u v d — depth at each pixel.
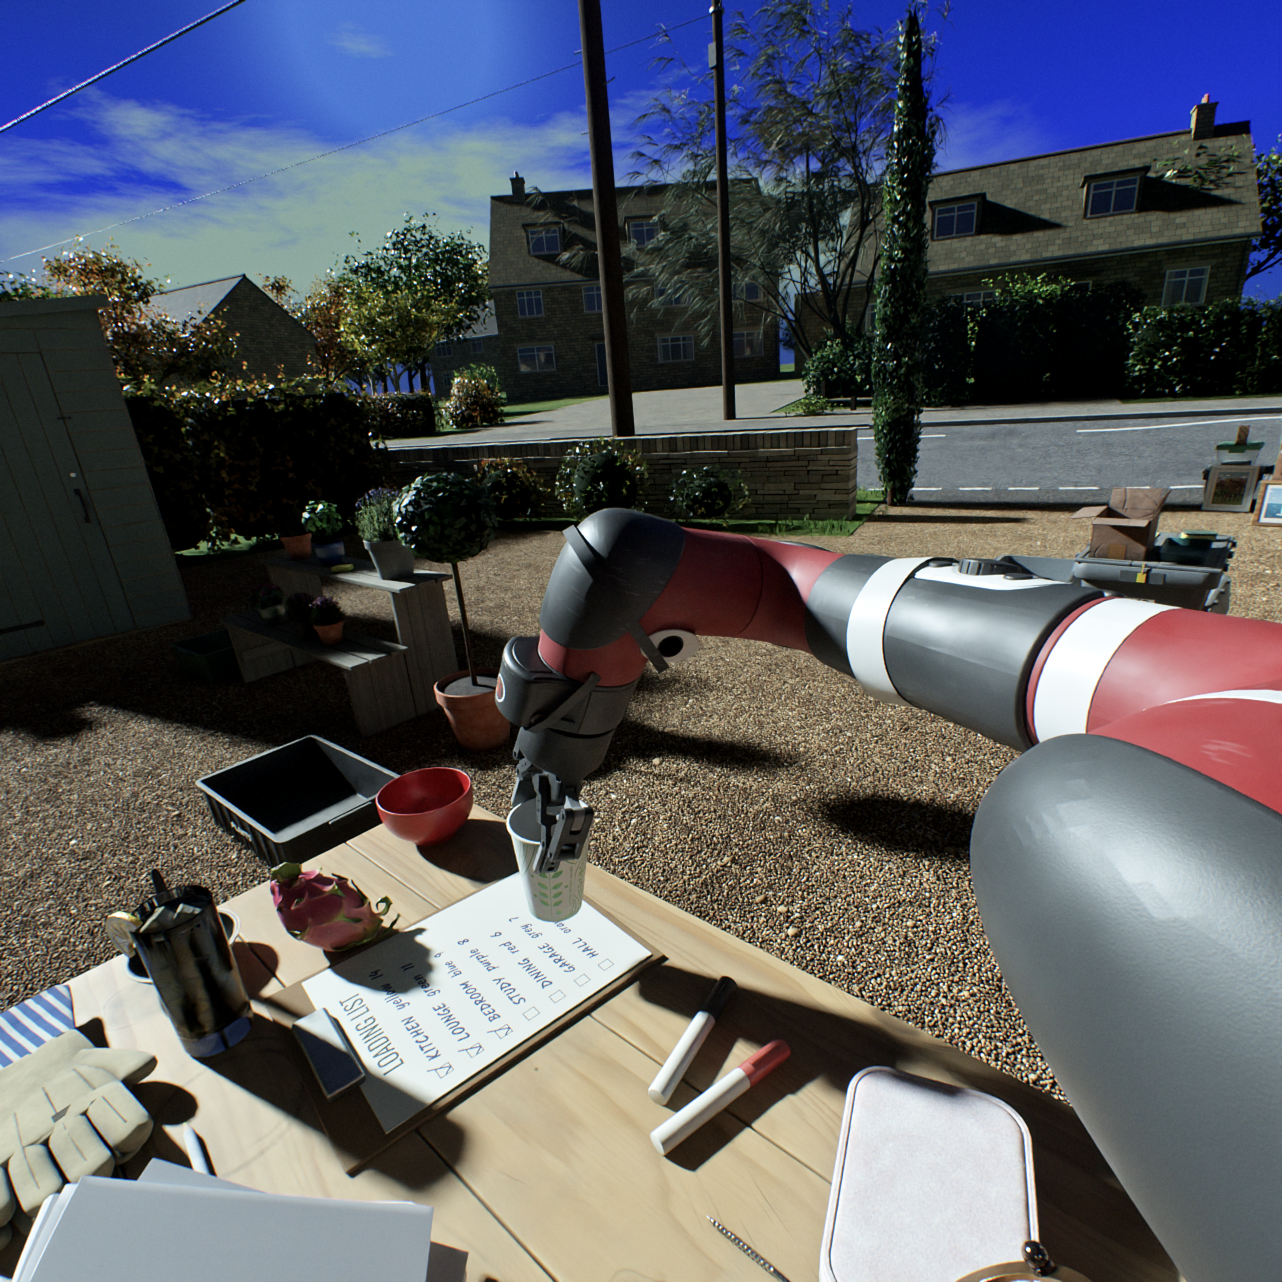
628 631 0.497
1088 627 0.311
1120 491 2.500
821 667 3.324
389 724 3.006
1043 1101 0.539
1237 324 12.509
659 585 0.482
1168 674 0.273
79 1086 0.572
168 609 4.875
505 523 7.966
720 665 3.437
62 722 3.325
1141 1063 0.130
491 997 0.668
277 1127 0.563
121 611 4.672
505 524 7.899
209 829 2.353
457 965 0.710
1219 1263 0.117
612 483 6.883
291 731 3.058
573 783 0.588
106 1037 0.659
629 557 0.472
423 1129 0.553
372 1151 0.535
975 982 1.542
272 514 7.728
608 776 2.512
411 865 0.884
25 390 4.108
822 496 6.744
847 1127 0.481
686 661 3.521
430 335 35.049
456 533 2.381
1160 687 0.274
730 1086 0.554
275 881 0.723
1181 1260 0.129
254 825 2.047
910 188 6.221
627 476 6.968
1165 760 0.153
